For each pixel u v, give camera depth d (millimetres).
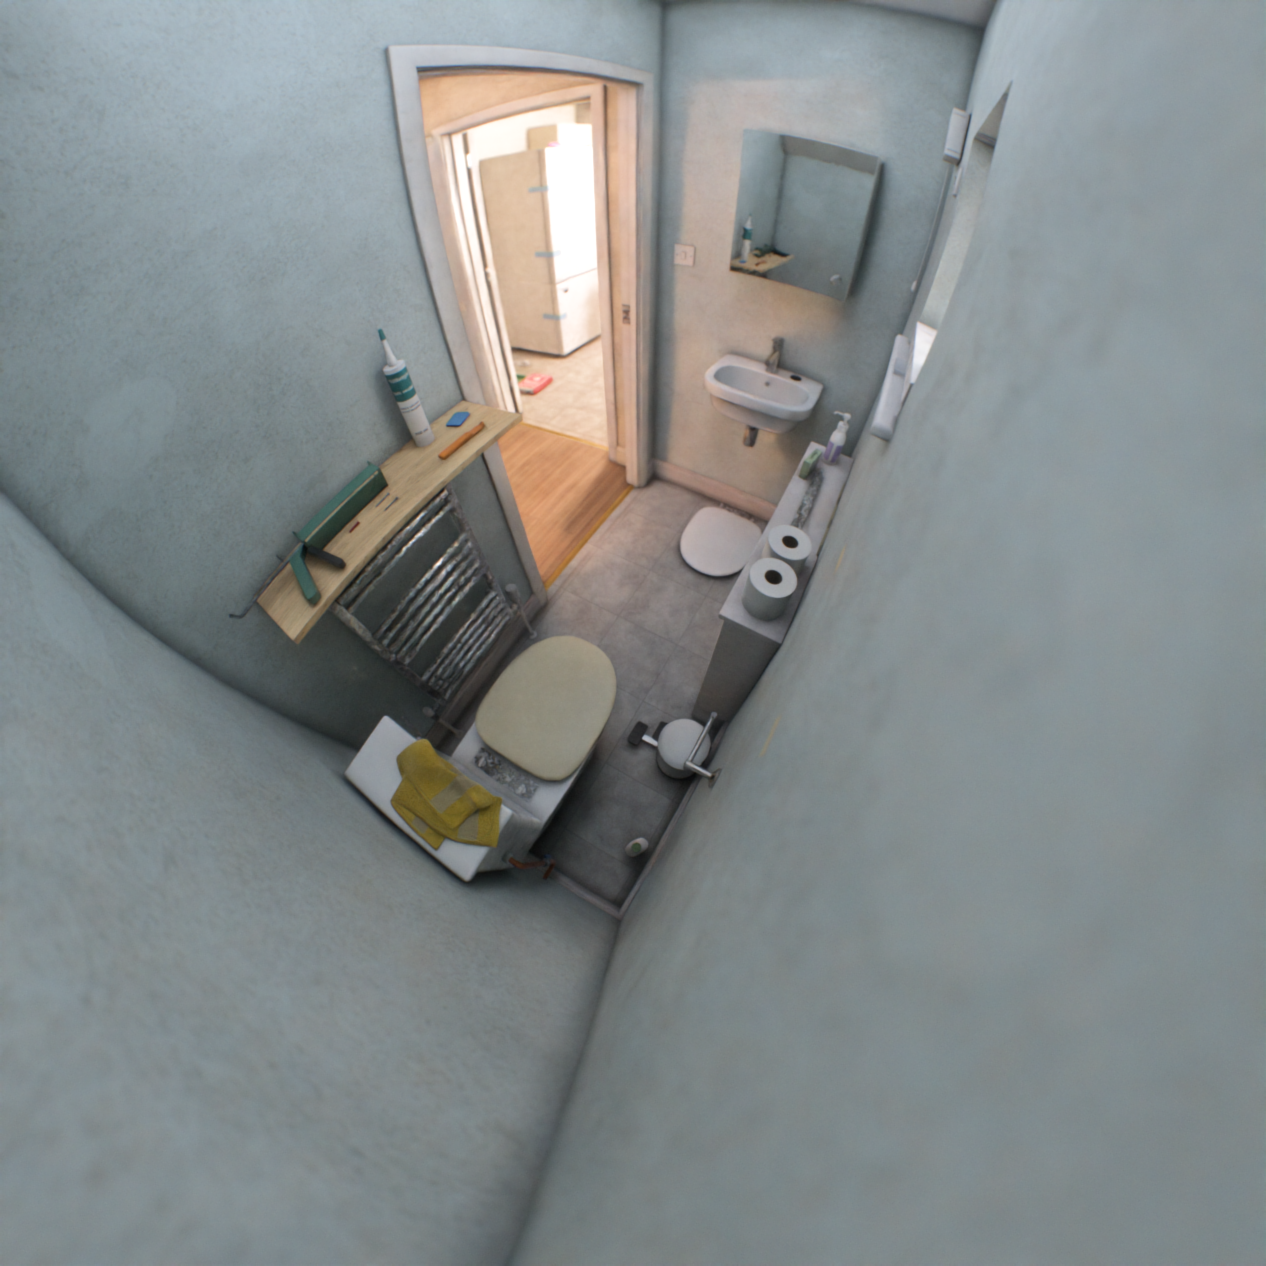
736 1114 74
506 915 696
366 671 1089
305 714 919
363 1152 76
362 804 743
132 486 313
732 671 1193
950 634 135
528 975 494
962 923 61
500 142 1559
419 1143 111
